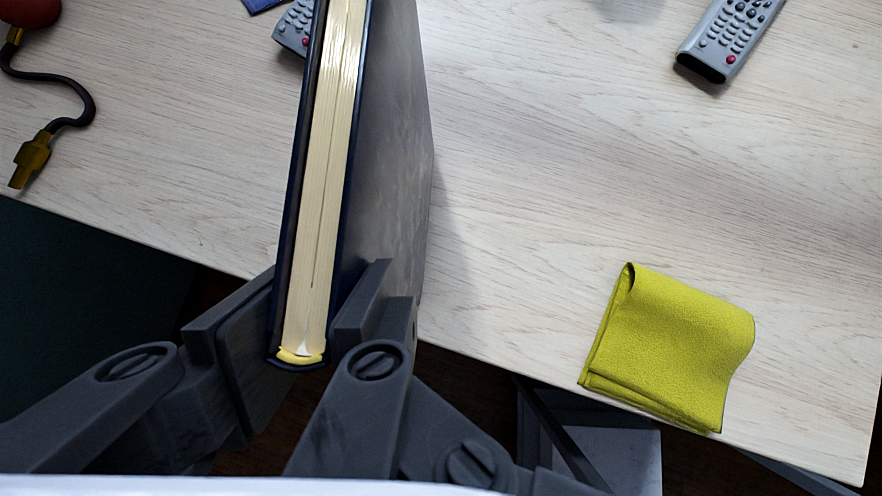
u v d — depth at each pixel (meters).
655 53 0.301
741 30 0.278
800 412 0.259
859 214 0.277
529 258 0.281
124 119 0.311
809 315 0.268
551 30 0.308
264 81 0.311
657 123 0.293
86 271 0.656
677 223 0.281
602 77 0.300
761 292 0.271
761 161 0.285
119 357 0.053
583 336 0.272
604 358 0.262
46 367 0.637
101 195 0.302
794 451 0.255
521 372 0.270
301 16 0.293
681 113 0.293
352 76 0.081
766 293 0.271
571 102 0.298
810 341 0.265
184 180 0.301
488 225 0.286
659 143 0.290
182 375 0.054
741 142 0.288
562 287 0.277
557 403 0.821
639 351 0.262
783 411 0.259
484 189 0.290
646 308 0.256
